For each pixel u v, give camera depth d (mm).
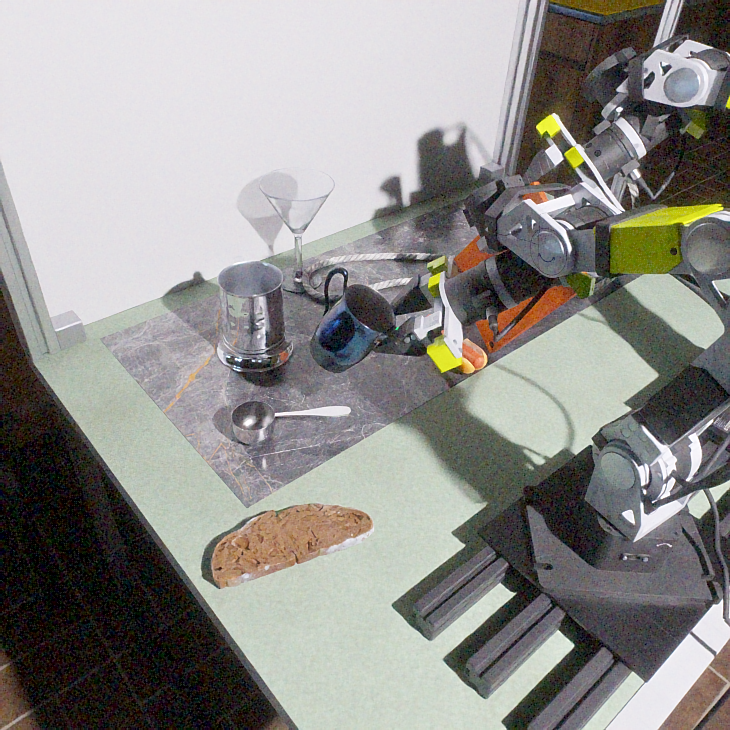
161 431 852
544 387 950
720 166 3896
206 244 1083
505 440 867
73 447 1066
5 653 1529
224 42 927
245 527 724
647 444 576
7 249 848
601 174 839
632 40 2907
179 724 1429
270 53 982
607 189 846
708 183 3704
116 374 931
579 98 2890
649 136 811
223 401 898
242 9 920
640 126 813
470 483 809
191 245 1065
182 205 1017
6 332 1203
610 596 657
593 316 1091
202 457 822
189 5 870
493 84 1342
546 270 600
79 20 795
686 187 3650
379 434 865
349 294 749
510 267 662
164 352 971
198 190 1022
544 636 636
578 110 2916
